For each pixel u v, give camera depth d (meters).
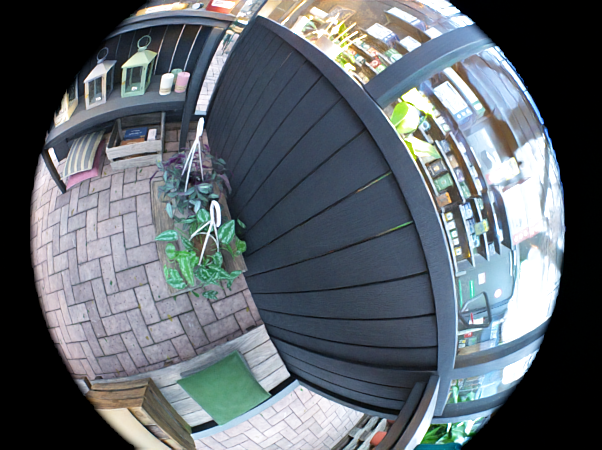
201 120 0.310
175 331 0.613
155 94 0.416
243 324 0.861
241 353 0.667
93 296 0.333
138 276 0.582
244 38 0.494
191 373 0.473
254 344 0.763
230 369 0.538
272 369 0.753
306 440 0.627
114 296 0.442
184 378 0.414
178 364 0.484
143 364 0.401
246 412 0.507
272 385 0.705
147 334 0.502
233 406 0.433
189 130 1.011
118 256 0.525
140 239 0.643
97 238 0.441
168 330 0.591
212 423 0.383
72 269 0.246
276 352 0.815
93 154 0.359
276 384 0.720
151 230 0.700
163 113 0.685
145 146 0.612
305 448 0.566
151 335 0.516
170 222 0.555
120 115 0.326
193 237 0.526
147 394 0.224
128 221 0.611
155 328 0.547
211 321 0.760
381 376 0.332
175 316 0.650
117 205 0.571
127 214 0.613
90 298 0.311
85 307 0.260
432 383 0.176
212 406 0.385
